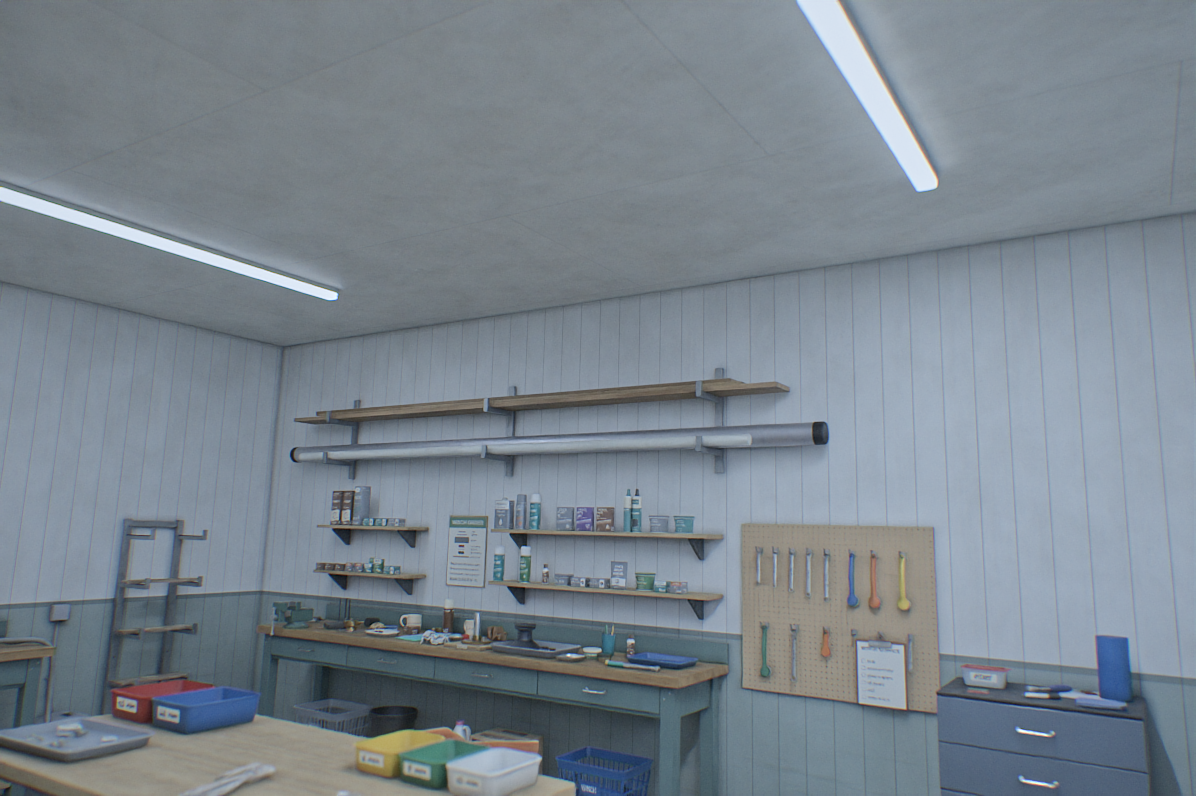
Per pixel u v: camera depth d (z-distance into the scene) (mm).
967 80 2539
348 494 5687
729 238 3928
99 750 2469
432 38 2390
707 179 3284
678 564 4498
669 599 4496
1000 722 3183
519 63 2505
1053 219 3606
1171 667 3309
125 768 2361
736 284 4566
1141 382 3503
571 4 2220
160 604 5648
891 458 3991
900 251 4048
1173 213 3514
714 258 4217
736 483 4391
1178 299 3479
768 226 3764
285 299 5201
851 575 3940
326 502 6056
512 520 4964
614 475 4796
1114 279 3612
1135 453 3476
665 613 4496
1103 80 2525
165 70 2603
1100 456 3540
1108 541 3480
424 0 2220
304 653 5173
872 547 3956
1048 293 3739
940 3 2180
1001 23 2259
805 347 4302
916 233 3806
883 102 2558
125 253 4393
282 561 6214
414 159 3175
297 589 6080
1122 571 3439
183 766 2390
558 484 4995
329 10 2275
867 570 3952
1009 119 2766
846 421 4132
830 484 4127
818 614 4043
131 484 5538
